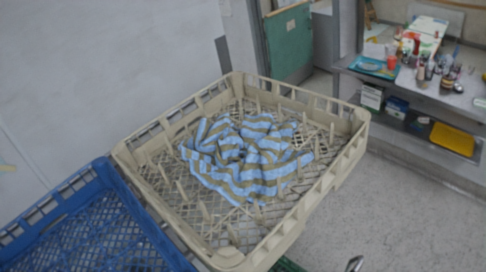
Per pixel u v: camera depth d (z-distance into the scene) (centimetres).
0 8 38.5
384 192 194.9
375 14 496.8
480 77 141.6
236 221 53.0
